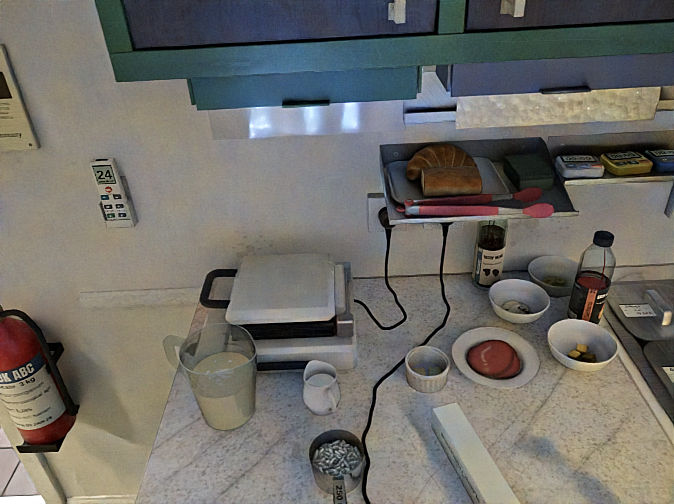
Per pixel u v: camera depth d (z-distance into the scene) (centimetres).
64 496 174.2
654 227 120.8
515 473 84.0
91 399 150.2
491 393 97.3
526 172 100.1
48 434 137.6
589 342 104.0
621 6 61.8
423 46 64.0
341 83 78.3
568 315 110.3
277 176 113.7
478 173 98.6
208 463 88.3
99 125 107.6
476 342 106.7
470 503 80.3
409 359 100.7
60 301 131.5
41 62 101.0
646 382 97.4
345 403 97.1
